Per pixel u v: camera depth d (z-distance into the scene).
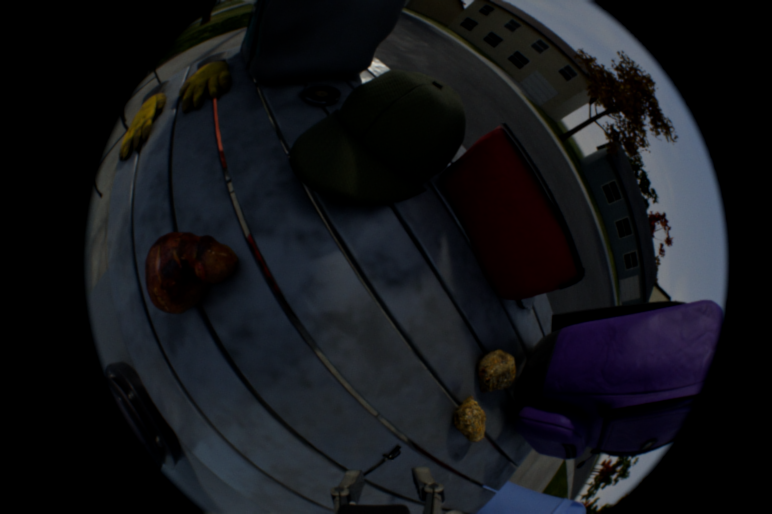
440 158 0.186
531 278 0.193
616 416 0.071
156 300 0.053
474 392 0.197
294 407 0.115
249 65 0.117
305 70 0.159
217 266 0.094
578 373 0.137
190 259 0.077
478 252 0.237
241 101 0.136
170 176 0.091
